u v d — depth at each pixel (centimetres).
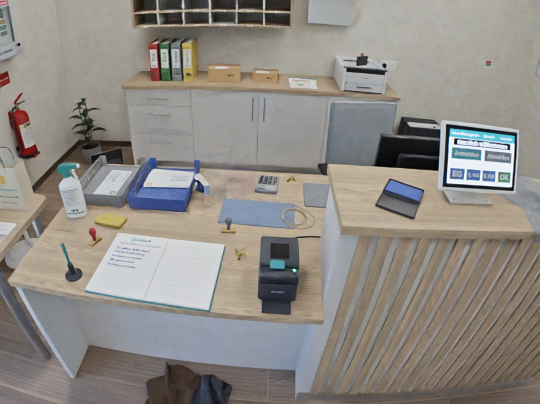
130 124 304.0
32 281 113.0
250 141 301.3
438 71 291.4
